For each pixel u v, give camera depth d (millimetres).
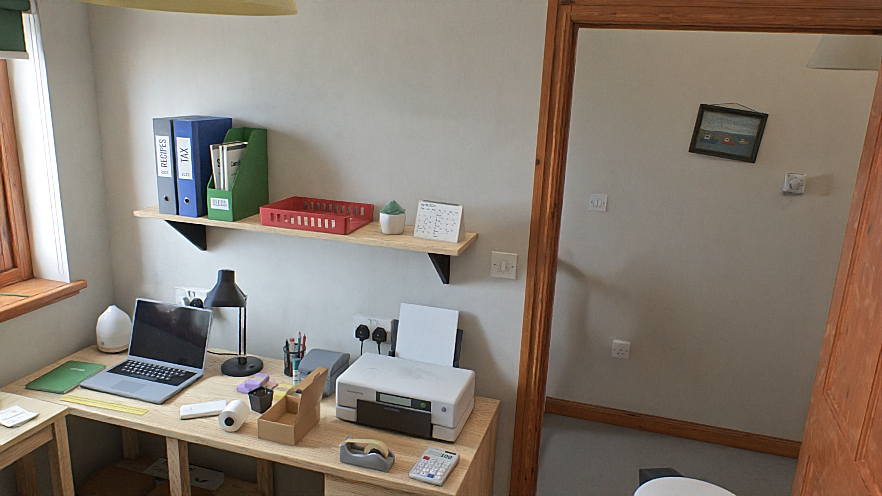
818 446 1819
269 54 2228
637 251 3328
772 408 3317
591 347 3522
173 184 2181
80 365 2348
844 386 1700
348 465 1849
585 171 3309
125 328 2478
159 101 2402
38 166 2372
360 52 2132
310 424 2015
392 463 1856
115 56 2412
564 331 3545
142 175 2504
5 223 2387
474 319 2239
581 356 3551
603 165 3276
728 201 3145
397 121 2151
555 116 1983
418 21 2052
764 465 3257
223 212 2150
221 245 2473
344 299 2372
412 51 2080
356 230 2115
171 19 2307
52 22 2265
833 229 3040
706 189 3161
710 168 3133
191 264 2536
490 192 2115
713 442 3431
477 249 2175
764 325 3232
